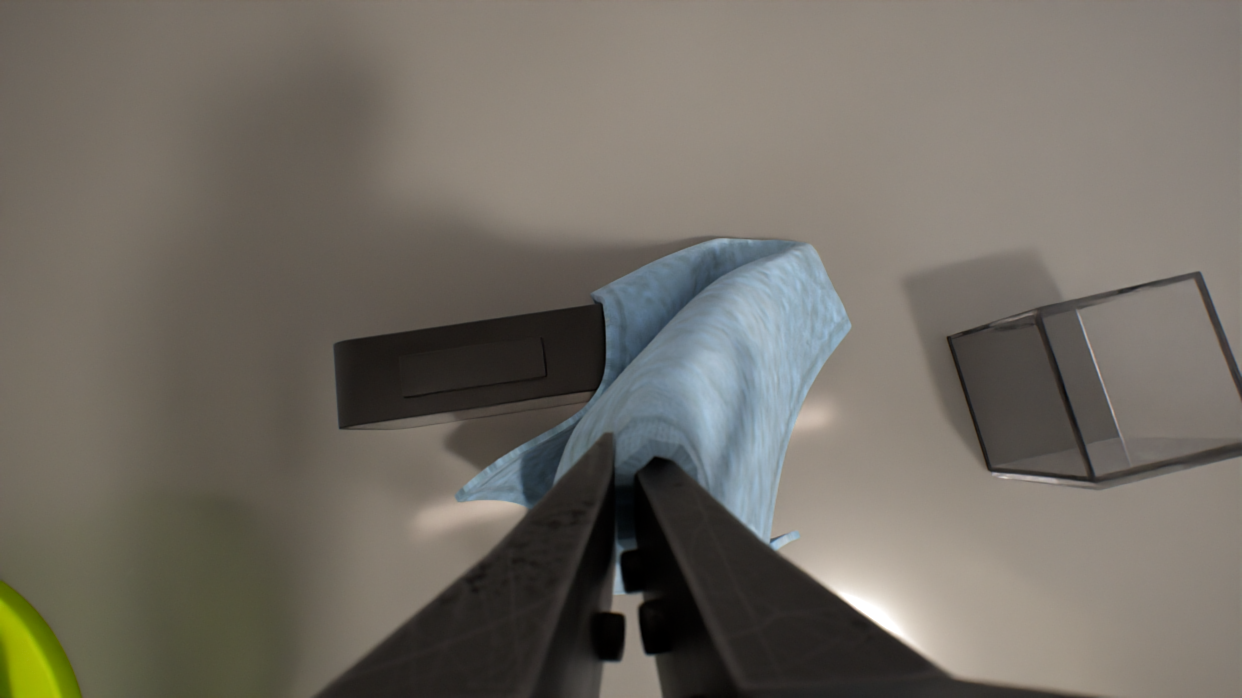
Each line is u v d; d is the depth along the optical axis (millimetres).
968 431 321
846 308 332
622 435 87
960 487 317
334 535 313
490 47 358
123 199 343
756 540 63
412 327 331
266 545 312
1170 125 349
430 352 253
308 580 310
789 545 312
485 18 361
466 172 345
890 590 308
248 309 332
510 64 356
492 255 337
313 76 355
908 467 318
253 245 338
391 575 310
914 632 305
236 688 301
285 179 345
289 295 334
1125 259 336
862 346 329
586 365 254
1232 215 340
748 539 63
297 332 330
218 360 328
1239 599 308
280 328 331
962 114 351
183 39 359
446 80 354
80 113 351
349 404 252
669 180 344
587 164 346
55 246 338
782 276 256
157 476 318
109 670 303
